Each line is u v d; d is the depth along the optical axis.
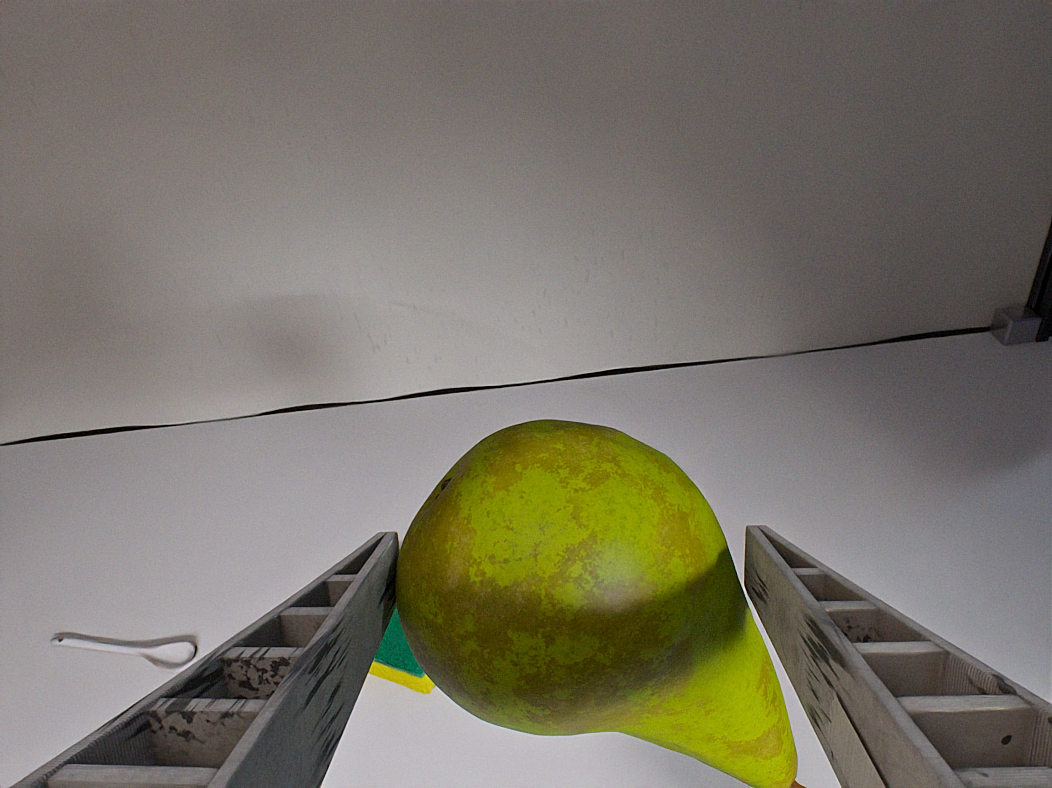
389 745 0.408
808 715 0.099
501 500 0.113
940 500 0.504
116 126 0.555
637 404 0.647
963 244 0.625
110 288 0.635
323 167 0.579
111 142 0.562
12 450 0.726
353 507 0.583
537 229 0.613
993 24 0.518
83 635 0.507
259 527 0.578
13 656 0.499
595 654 0.106
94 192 0.584
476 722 0.413
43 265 0.624
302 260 0.623
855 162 0.578
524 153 0.575
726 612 0.120
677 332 0.672
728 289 0.644
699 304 0.654
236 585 0.528
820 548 0.484
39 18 0.509
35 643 0.506
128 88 0.540
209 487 0.631
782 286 0.640
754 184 0.587
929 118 0.559
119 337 0.666
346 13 0.513
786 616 0.108
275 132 0.559
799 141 0.567
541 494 0.111
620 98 0.550
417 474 0.607
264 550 0.555
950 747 0.075
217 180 0.583
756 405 0.623
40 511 0.635
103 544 0.586
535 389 0.689
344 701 0.101
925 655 0.086
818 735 0.095
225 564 0.548
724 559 0.122
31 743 0.438
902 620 0.093
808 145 0.569
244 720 0.079
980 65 0.536
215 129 0.557
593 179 0.589
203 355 0.678
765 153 0.572
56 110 0.546
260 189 0.585
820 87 0.544
